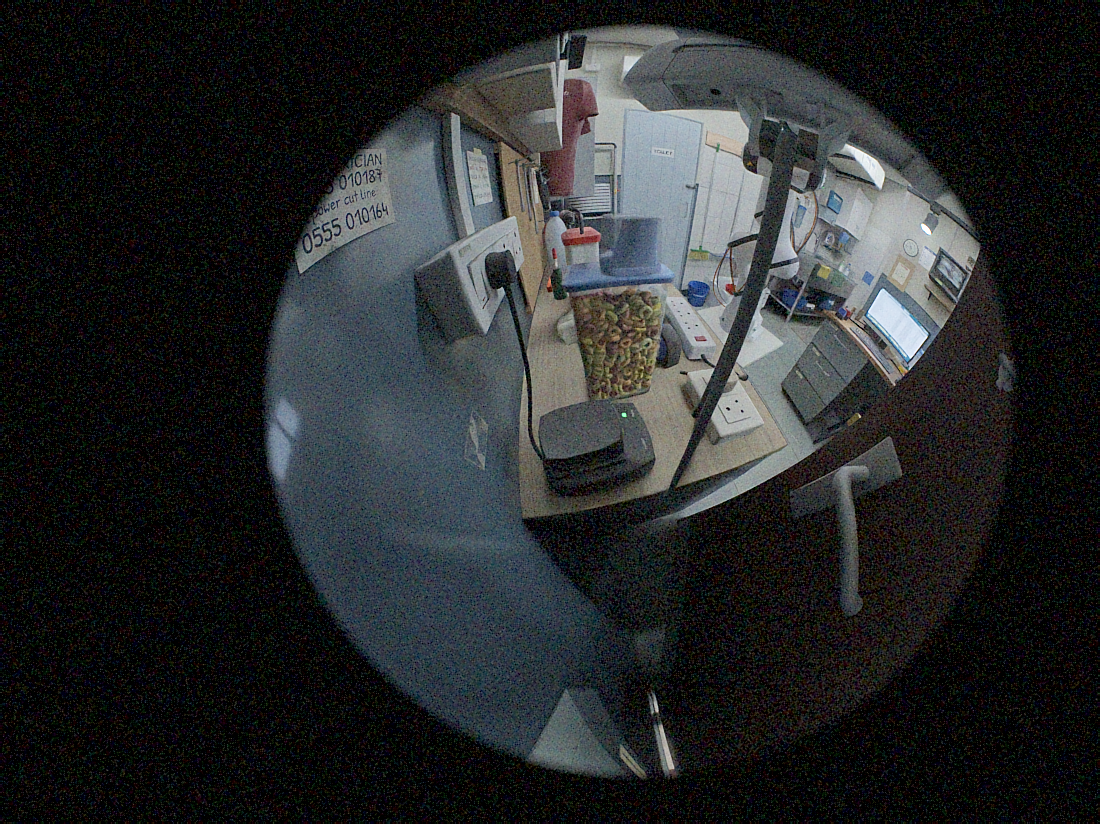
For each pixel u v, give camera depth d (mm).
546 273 688
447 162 58
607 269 182
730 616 274
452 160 60
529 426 284
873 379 928
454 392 154
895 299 557
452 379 152
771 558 246
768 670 102
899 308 550
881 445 115
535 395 350
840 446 178
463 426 161
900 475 85
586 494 262
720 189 1297
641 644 580
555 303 539
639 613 688
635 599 733
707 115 616
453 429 144
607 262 192
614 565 832
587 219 1386
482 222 183
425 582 54
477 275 132
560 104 139
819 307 2425
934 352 56
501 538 169
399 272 69
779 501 277
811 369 1189
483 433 199
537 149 276
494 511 176
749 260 546
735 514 417
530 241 422
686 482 279
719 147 885
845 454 168
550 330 461
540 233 553
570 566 353
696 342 401
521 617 126
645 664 503
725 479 401
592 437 214
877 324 747
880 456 114
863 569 88
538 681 70
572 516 292
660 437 318
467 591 85
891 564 59
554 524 344
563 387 364
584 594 356
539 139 209
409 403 92
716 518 516
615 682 202
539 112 108
